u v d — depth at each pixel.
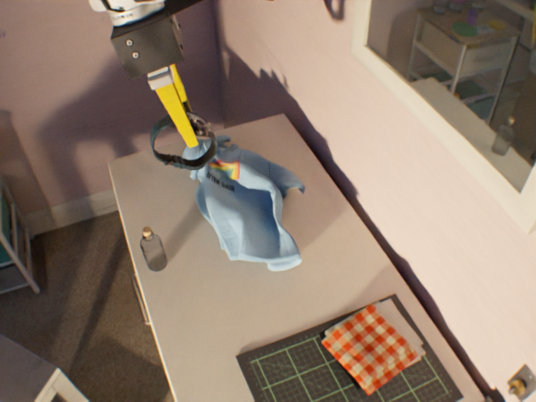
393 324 0.777
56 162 1.793
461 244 0.695
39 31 1.424
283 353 0.757
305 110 1.124
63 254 1.902
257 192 0.967
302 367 0.739
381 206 0.907
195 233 0.936
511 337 0.629
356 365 0.719
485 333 0.689
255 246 0.874
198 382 0.724
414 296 0.831
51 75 1.547
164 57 0.483
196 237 0.930
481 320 0.692
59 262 1.873
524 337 0.602
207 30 1.679
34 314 1.698
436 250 0.766
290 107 1.211
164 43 0.474
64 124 1.698
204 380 0.726
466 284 0.708
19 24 1.378
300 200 0.996
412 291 0.882
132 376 1.541
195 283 0.855
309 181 1.034
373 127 0.848
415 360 0.737
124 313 1.715
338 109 0.959
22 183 1.788
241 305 0.824
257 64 1.355
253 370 0.736
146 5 0.465
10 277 1.658
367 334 0.760
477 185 0.623
